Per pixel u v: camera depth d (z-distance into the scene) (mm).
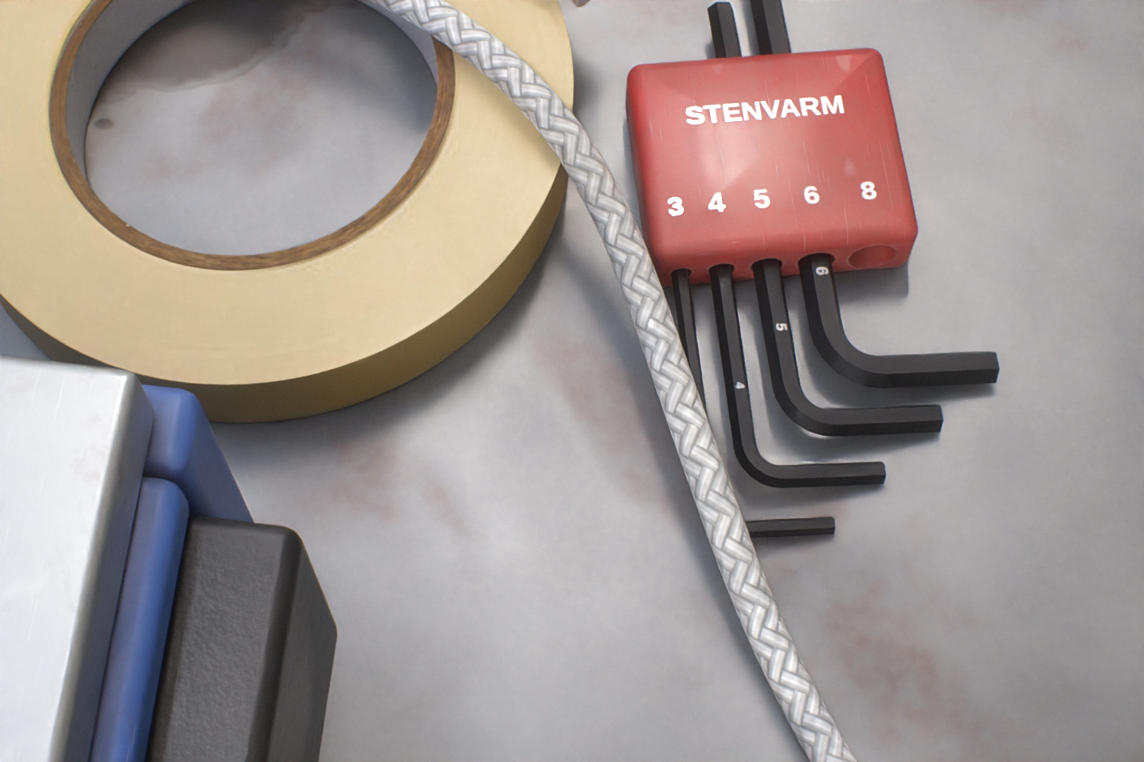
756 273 367
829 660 346
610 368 368
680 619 349
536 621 348
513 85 362
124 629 236
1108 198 385
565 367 368
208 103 392
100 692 233
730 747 339
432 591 350
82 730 224
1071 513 357
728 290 365
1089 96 395
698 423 347
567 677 344
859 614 349
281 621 249
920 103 393
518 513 356
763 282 365
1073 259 379
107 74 393
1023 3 404
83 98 384
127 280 353
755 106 374
